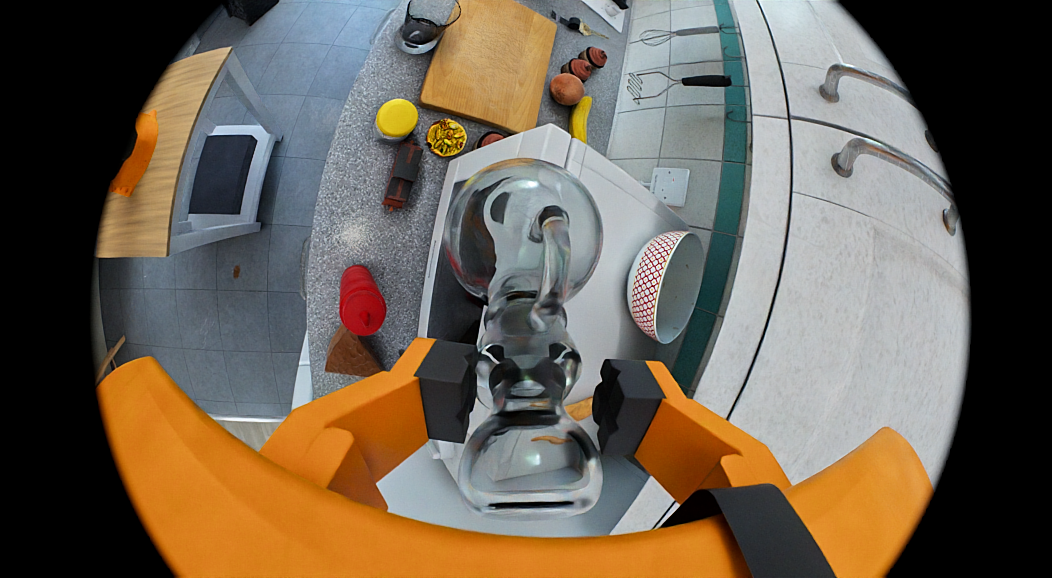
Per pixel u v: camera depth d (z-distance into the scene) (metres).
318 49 0.535
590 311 0.320
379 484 0.328
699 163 0.432
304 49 0.486
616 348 0.387
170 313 0.452
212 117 0.326
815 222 0.109
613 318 0.356
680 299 0.381
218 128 0.349
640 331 0.419
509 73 0.373
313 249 0.321
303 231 0.893
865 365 0.080
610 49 0.488
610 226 0.294
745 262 0.160
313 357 0.365
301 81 0.581
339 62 0.646
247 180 0.555
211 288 0.633
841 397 0.095
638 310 0.305
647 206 0.328
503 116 0.406
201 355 0.631
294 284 0.934
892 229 0.052
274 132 0.548
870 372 0.075
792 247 0.127
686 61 0.393
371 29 0.631
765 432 0.136
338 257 0.351
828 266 0.105
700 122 0.412
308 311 0.342
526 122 0.436
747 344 0.159
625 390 0.051
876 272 0.073
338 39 0.566
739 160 0.364
